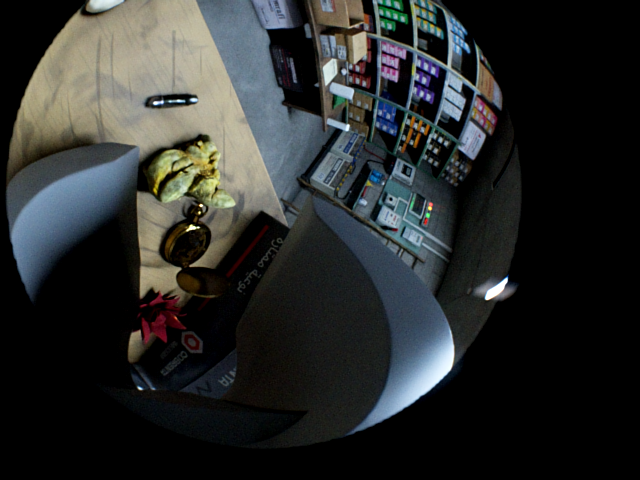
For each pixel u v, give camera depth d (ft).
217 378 0.462
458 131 4.724
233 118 0.478
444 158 6.523
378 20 3.613
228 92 0.423
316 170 8.380
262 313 0.180
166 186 0.328
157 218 0.425
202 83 0.358
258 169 0.667
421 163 7.971
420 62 3.843
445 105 4.212
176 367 0.508
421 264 5.737
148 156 0.343
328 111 4.410
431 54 3.598
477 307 1.253
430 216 6.566
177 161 0.346
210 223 0.596
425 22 2.116
